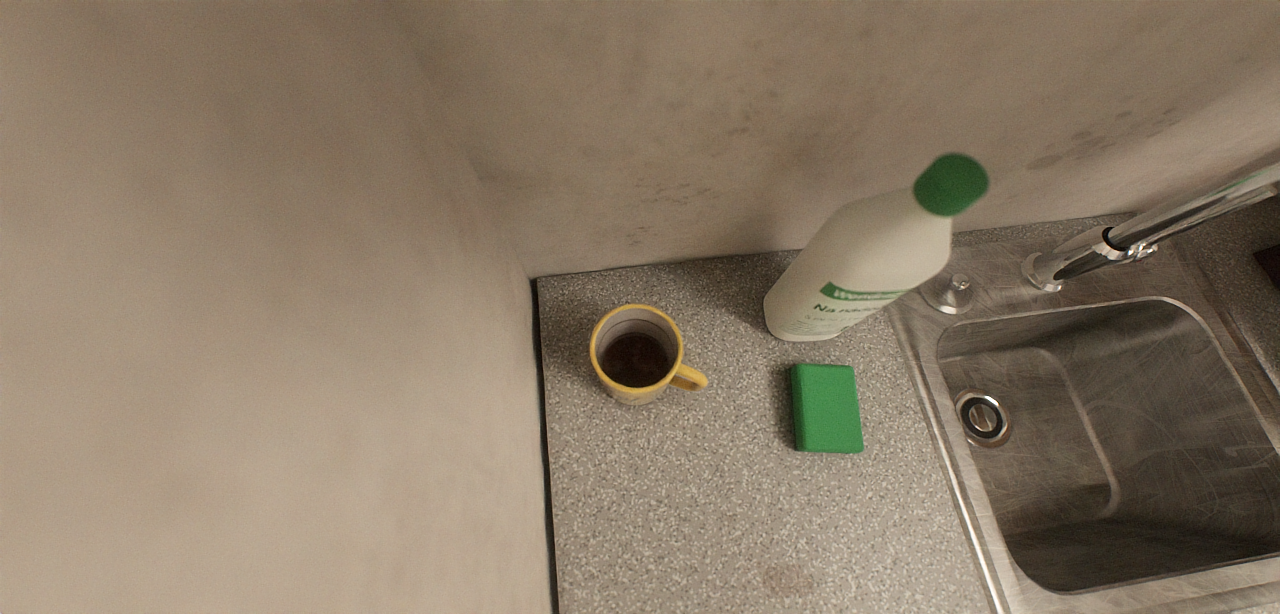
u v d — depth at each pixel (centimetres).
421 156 22.2
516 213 37.5
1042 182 45.4
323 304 13.1
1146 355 56.1
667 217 41.6
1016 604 40.0
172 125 9.0
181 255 8.8
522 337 41.9
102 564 6.9
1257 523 47.1
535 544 36.7
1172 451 54.5
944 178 25.3
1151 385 55.9
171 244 8.7
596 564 39.8
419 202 21.2
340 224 14.4
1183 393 52.9
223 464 9.2
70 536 6.6
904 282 32.3
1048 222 54.6
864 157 36.9
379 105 18.3
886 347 48.1
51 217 6.8
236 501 9.4
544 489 43.5
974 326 51.5
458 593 20.1
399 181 19.3
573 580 39.3
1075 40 28.1
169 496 8.0
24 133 6.6
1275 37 30.3
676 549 40.5
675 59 25.2
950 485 43.2
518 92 25.8
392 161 18.8
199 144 9.6
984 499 43.0
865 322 49.0
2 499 5.9
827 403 42.6
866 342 48.2
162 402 8.1
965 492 43.0
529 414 40.7
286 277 11.7
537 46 23.3
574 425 43.9
